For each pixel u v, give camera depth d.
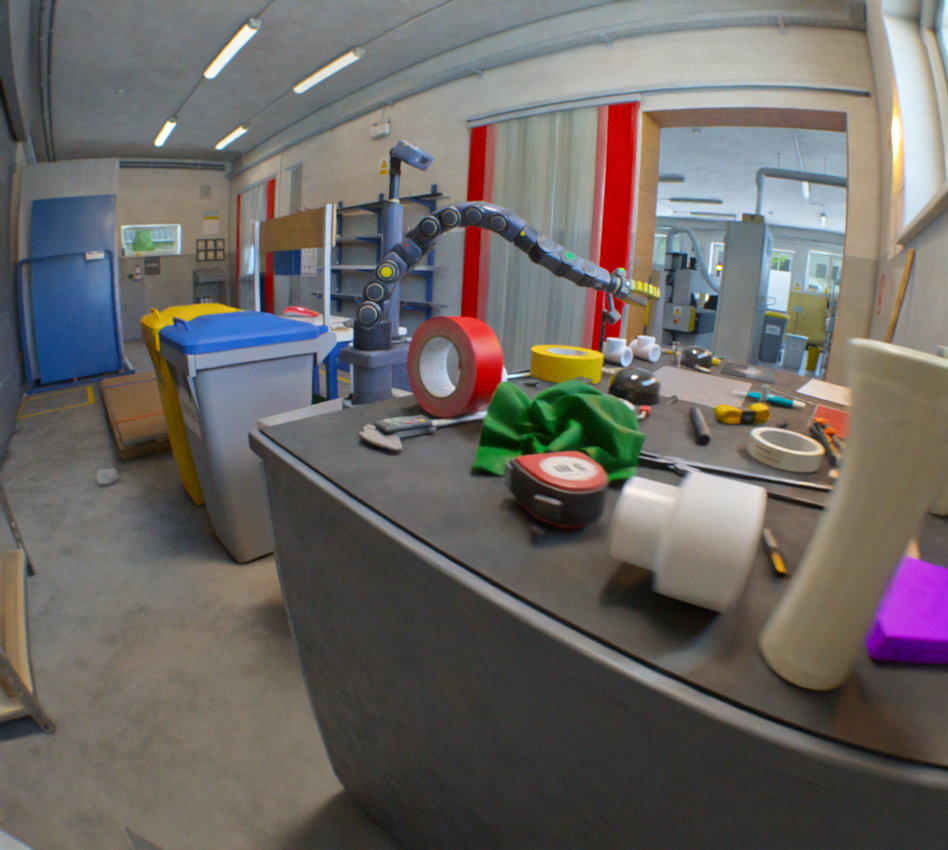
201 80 3.427
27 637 0.814
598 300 2.964
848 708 0.152
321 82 3.964
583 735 0.243
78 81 2.561
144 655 1.030
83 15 1.582
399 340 1.202
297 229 1.933
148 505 1.845
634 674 0.204
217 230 7.223
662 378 0.886
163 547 1.565
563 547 0.314
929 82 0.824
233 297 7.642
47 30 1.505
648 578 0.279
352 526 0.362
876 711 0.143
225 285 7.645
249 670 1.084
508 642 0.272
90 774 0.583
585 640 0.230
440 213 0.946
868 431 0.152
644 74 2.371
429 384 0.591
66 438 2.437
